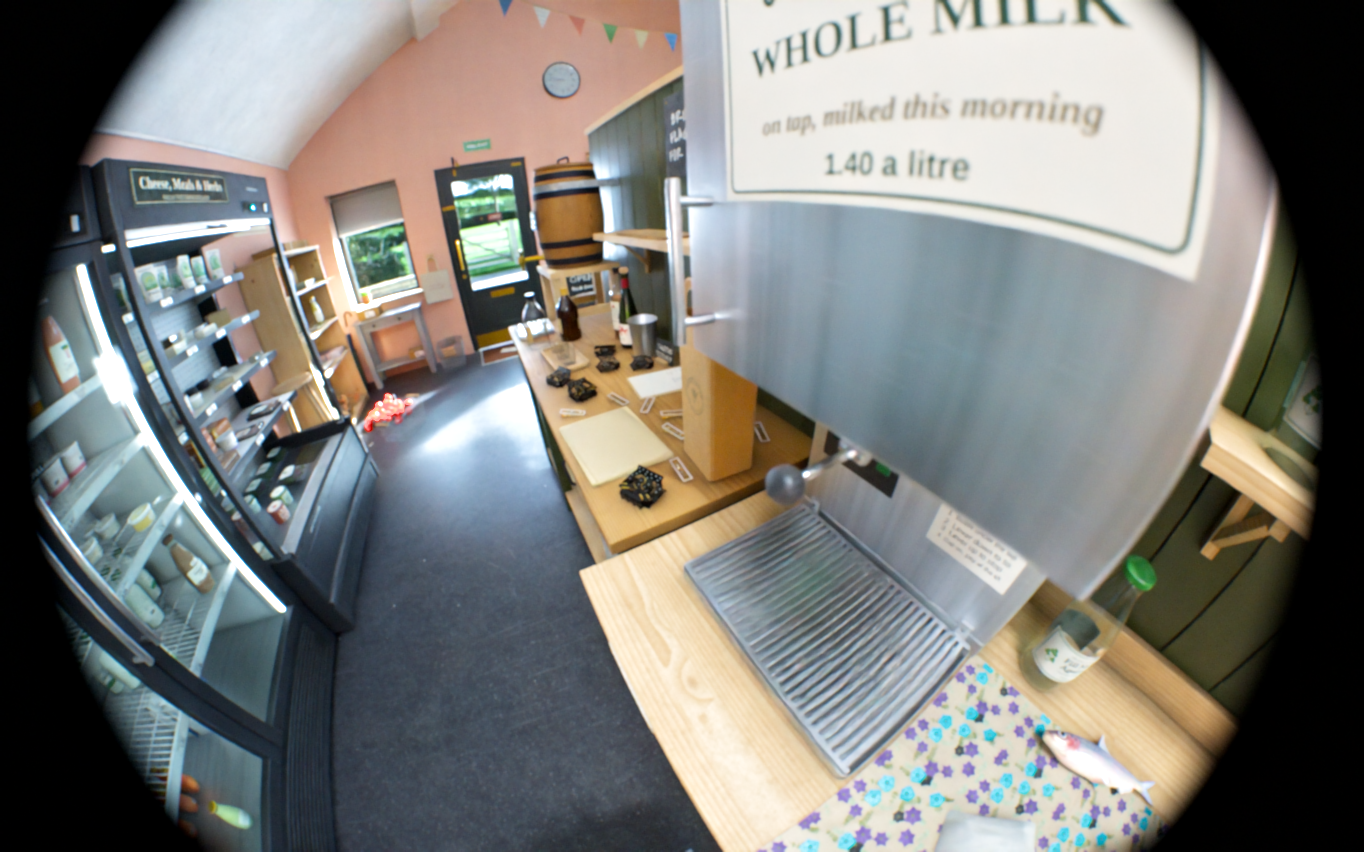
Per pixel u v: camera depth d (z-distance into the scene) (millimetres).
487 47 2762
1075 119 80
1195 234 56
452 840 667
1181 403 76
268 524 1237
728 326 349
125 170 319
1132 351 92
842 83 164
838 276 222
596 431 968
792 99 198
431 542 1765
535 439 2577
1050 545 138
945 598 441
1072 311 111
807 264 242
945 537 428
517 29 2788
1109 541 109
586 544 1769
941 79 120
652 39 3428
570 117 3534
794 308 266
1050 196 103
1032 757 264
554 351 1496
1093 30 54
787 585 564
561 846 707
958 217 144
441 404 3123
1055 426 129
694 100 279
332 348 2924
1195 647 199
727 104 248
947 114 126
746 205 274
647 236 1059
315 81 1728
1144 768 168
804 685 403
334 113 2356
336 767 766
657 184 1201
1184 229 59
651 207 1289
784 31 177
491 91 3026
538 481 2187
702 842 727
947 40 107
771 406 1031
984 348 154
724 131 264
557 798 837
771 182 242
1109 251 90
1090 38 57
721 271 332
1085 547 121
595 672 1226
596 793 859
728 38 217
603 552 1557
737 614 527
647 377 1241
